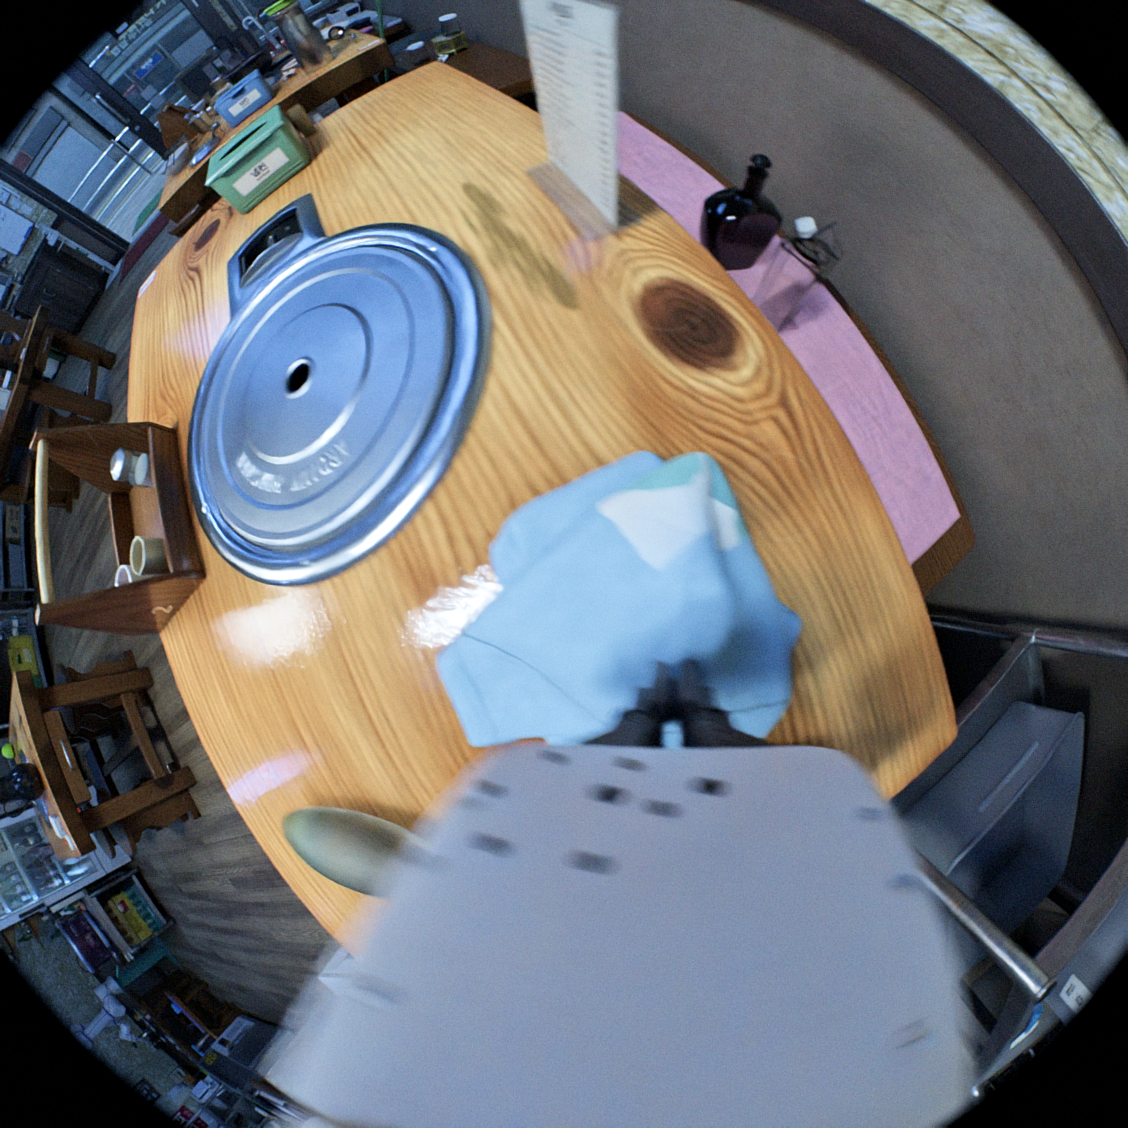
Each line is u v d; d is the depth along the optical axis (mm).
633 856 52
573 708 225
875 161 287
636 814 63
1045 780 275
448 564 270
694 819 59
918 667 231
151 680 1135
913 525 490
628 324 265
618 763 84
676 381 260
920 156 219
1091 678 257
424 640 270
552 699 235
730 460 255
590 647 197
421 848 58
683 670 149
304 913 1030
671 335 262
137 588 222
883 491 498
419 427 272
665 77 447
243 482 292
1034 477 330
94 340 1432
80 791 527
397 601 273
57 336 825
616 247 269
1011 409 329
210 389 303
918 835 315
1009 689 354
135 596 226
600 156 203
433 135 300
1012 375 301
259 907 1057
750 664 214
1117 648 165
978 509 480
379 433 276
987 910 265
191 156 408
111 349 1354
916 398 522
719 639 161
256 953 1062
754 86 333
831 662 241
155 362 331
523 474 268
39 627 1414
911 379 511
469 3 504
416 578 272
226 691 290
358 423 280
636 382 263
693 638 161
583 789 73
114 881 921
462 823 64
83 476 232
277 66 423
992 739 334
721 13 225
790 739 241
